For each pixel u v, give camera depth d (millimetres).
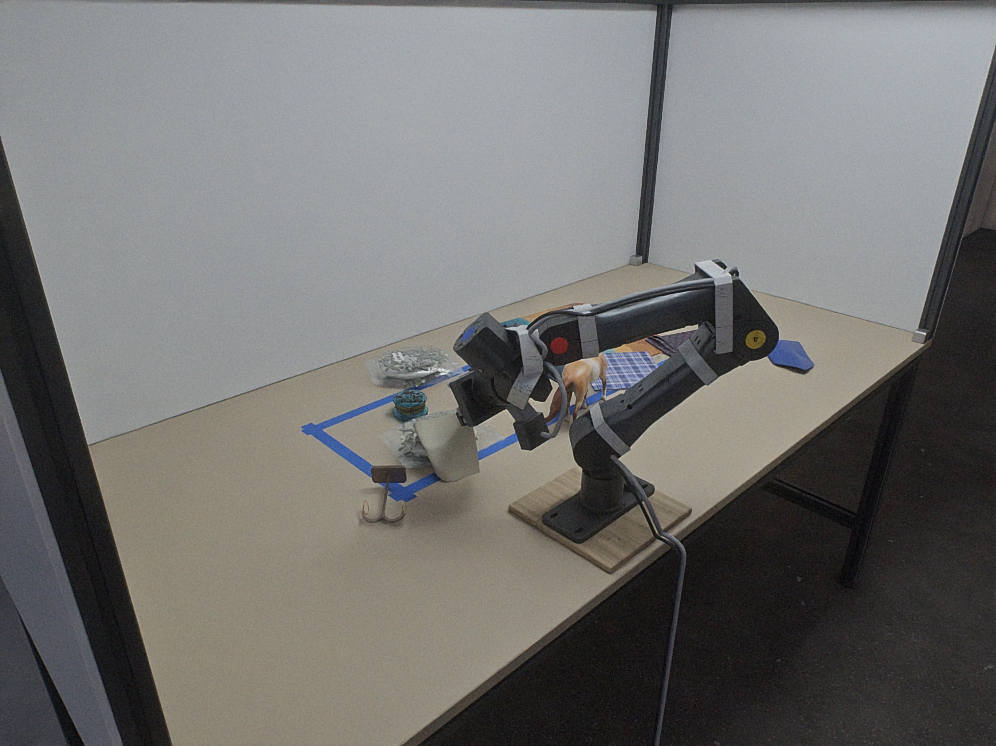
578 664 1794
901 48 1596
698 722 1646
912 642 1862
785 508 2373
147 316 1275
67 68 1078
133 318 1260
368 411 1391
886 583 2057
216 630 890
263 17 1250
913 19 1564
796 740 1606
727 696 1710
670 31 1976
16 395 397
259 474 1196
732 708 1680
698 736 1614
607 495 1058
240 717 779
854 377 1532
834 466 2598
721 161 1982
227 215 1317
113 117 1141
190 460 1234
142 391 1312
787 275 1943
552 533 1047
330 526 1074
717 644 1853
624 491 1120
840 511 1985
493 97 1659
